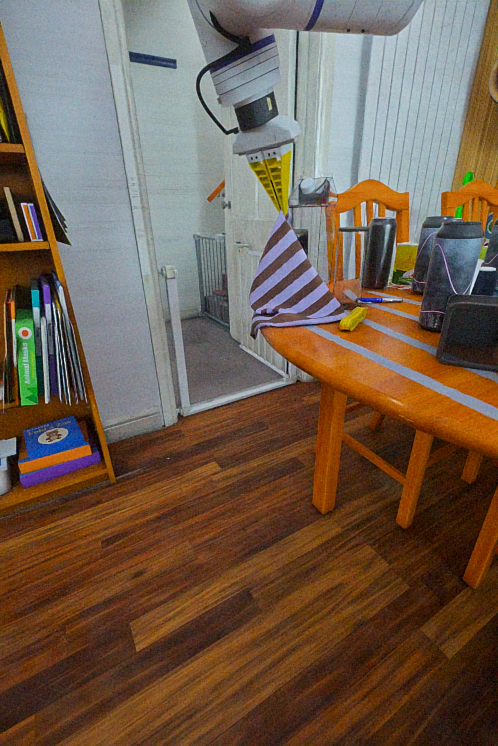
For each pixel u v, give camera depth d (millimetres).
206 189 3029
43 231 1140
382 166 1683
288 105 1583
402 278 913
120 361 1476
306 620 878
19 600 945
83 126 1131
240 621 880
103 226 1262
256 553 1051
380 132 1607
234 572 998
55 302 1028
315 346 541
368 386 417
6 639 860
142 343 1495
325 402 1015
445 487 1274
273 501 1235
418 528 1117
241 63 466
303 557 1035
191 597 938
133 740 690
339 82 1508
